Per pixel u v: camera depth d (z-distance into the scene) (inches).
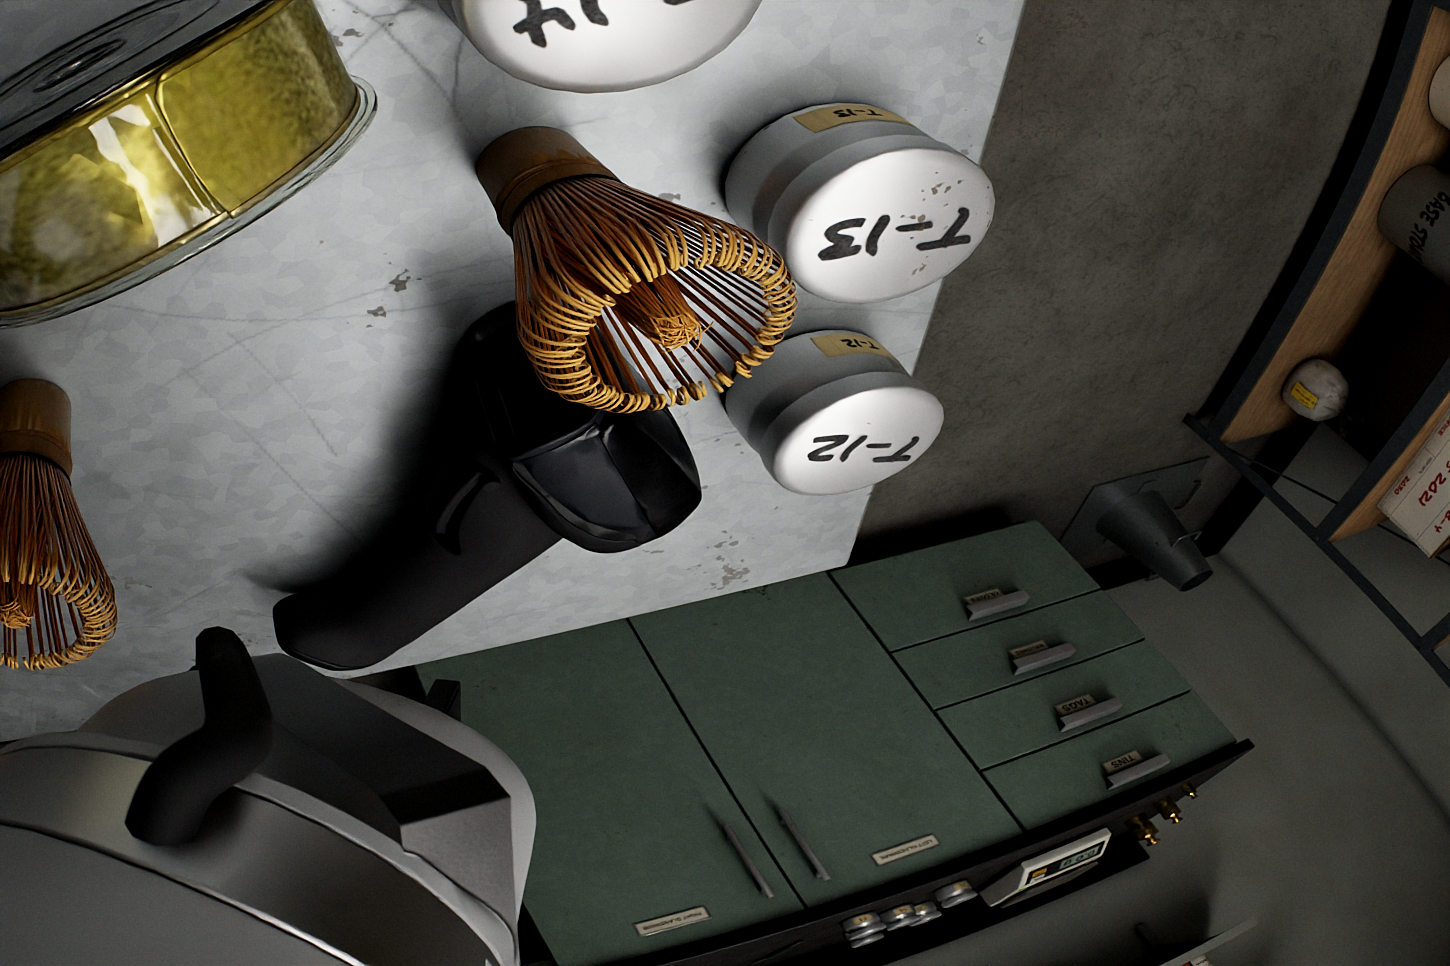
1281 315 78.33
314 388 11.93
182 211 5.71
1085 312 73.04
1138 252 69.23
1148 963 76.99
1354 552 99.06
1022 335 72.54
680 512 12.60
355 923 3.20
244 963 2.58
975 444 82.74
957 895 64.00
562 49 7.66
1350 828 88.71
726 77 10.41
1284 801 91.79
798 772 67.36
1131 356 80.59
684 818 63.83
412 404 12.82
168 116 5.11
